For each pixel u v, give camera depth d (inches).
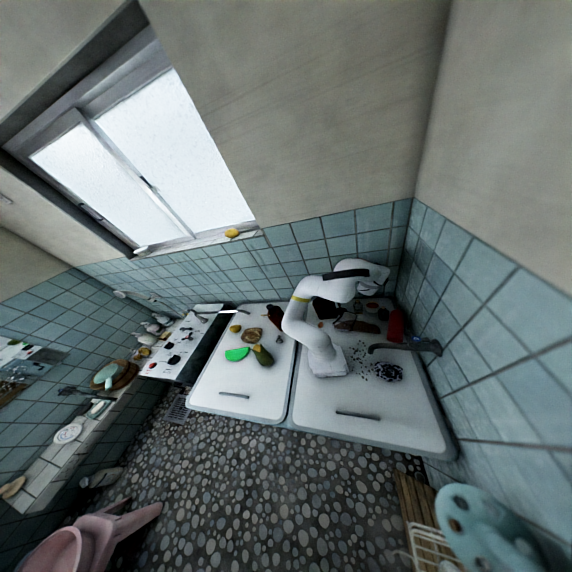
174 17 13.05
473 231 11.94
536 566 7.23
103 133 22.86
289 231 26.60
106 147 23.58
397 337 25.78
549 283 7.90
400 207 21.53
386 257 27.93
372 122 16.00
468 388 14.76
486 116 9.81
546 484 9.16
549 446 8.88
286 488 33.04
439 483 24.58
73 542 28.57
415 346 18.04
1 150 25.32
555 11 6.46
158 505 35.05
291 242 28.22
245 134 18.02
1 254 35.24
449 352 17.03
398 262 28.41
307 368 27.59
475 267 12.07
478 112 10.29
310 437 37.97
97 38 14.77
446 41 12.05
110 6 13.06
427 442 18.09
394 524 27.11
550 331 7.99
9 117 20.23
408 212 21.86
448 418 19.12
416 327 25.23
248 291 41.85
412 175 18.79
